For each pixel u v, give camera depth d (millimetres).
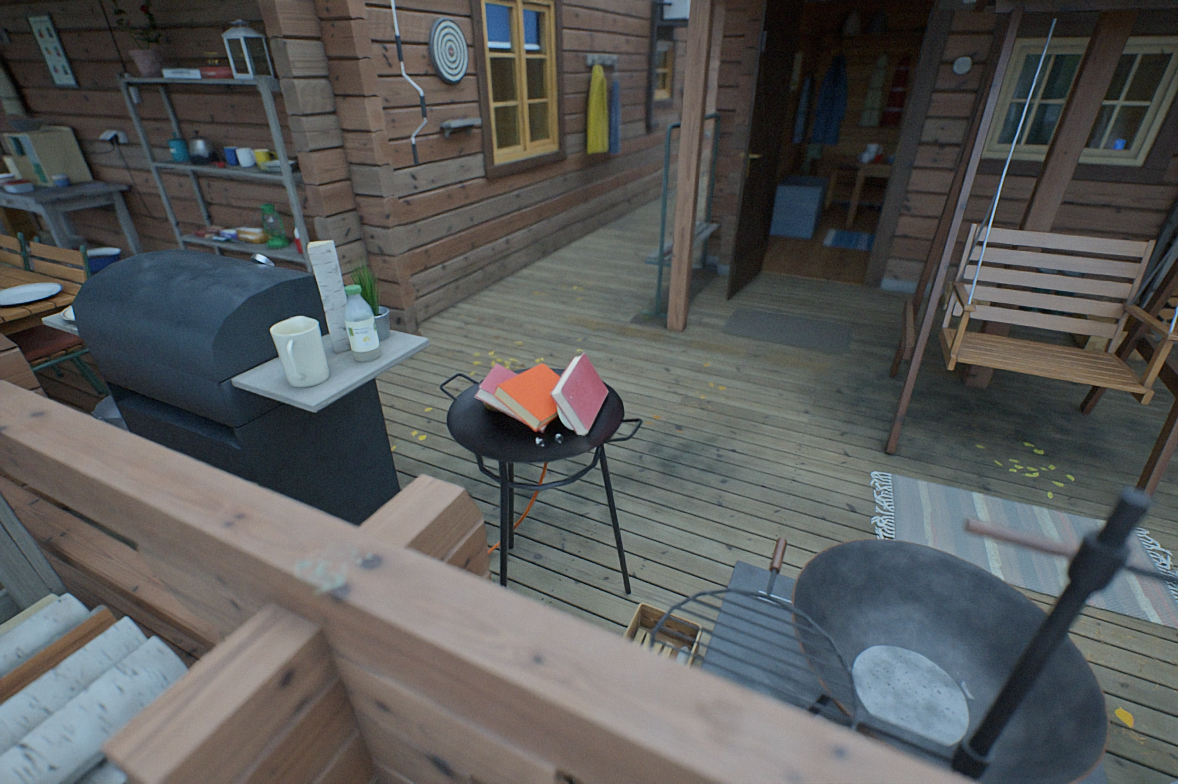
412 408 2900
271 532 898
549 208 5097
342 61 2789
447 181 3808
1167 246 3629
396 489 2126
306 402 1340
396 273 3283
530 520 2186
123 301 1538
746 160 3732
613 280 4643
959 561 1467
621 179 6395
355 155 3015
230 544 879
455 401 1524
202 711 757
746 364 3336
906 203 4163
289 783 884
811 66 6373
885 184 6994
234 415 1474
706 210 4821
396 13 3138
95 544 1451
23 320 2212
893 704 1341
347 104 2886
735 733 629
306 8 2670
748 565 1984
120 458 1067
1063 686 1225
